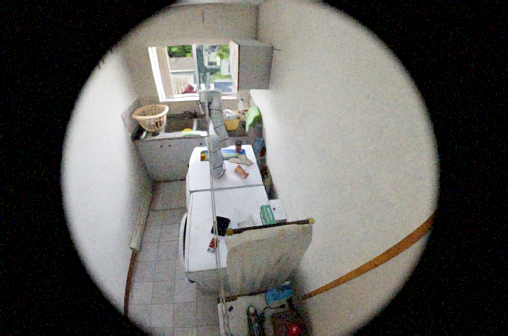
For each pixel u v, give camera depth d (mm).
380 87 474
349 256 682
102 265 1292
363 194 598
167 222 2293
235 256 818
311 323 957
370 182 562
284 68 1200
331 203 801
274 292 954
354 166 635
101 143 1485
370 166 557
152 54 2000
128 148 2023
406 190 427
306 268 1102
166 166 2563
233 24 1766
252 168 1778
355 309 580
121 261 1618
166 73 2127
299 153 1100
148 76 2116
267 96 1689
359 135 594
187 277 1145
